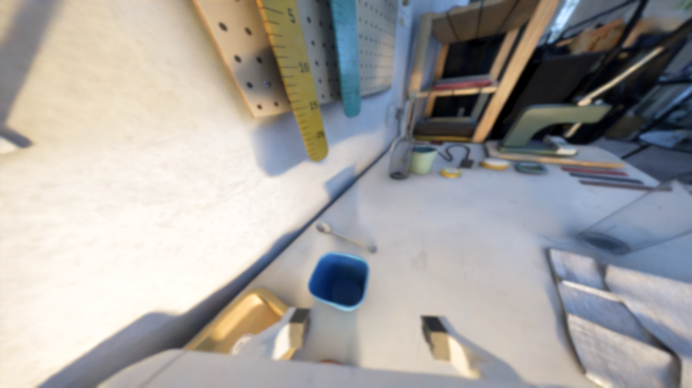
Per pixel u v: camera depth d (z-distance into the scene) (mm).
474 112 1116
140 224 157
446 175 495
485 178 469
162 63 138
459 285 239
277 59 168
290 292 255
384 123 635
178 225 182
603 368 160
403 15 484
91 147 122
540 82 912
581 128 1046
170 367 68
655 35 756
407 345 191
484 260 267
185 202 181
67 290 133
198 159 179
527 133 517
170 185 166
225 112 187
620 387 149
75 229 127
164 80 142
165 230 174
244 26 158
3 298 112
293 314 109
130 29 121
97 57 114
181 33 142
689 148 1046
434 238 313
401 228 343
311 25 217
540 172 451
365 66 356
